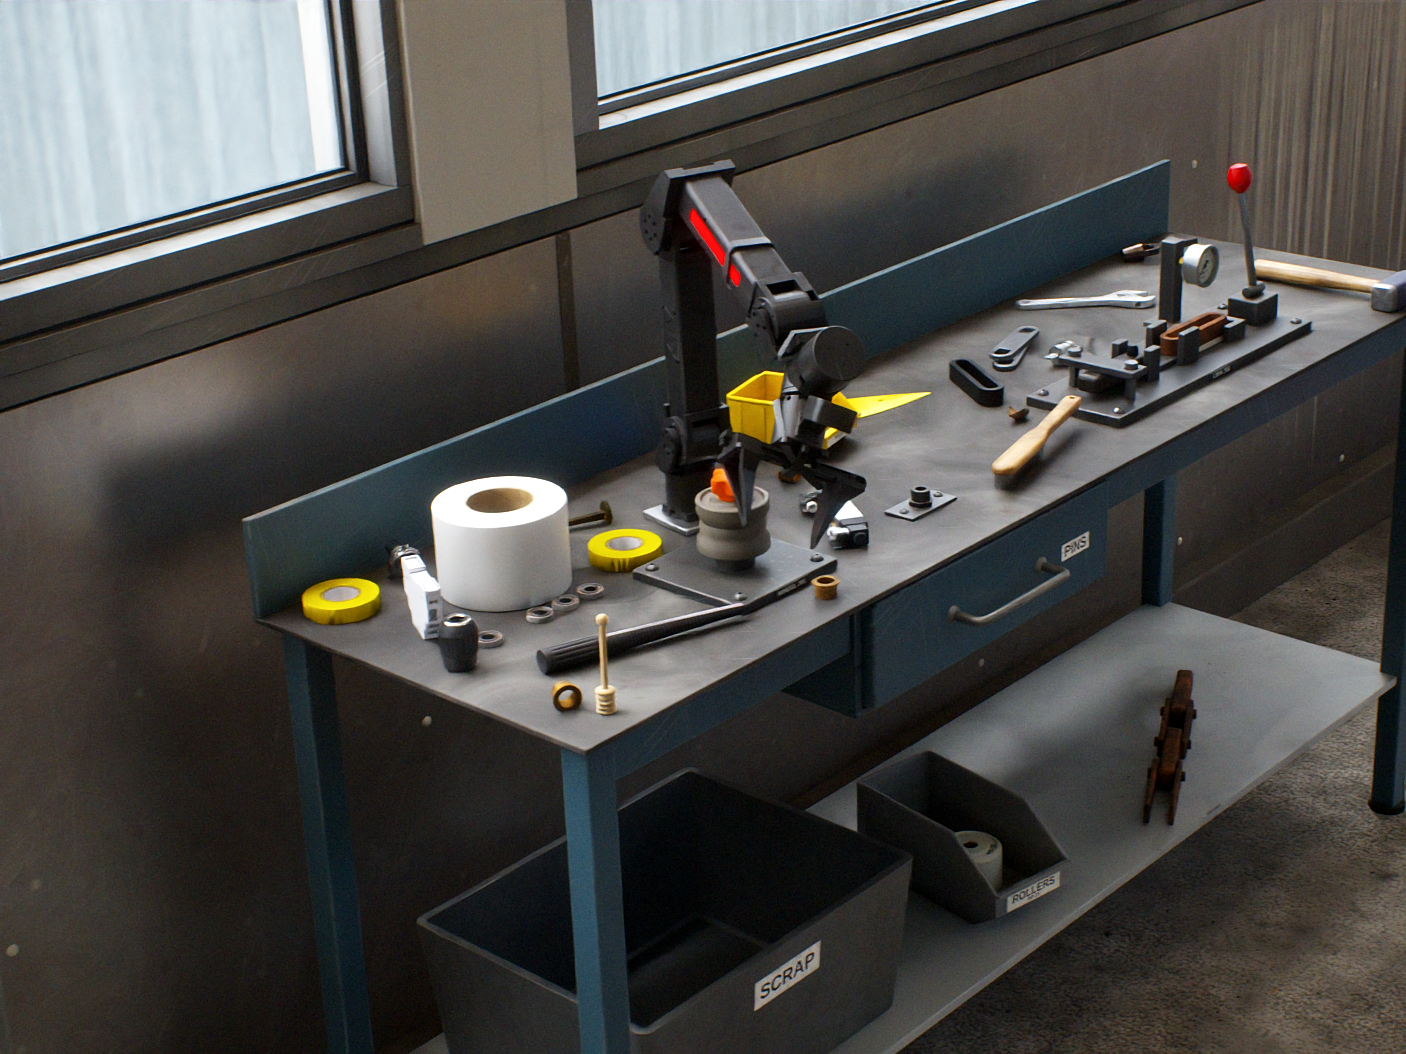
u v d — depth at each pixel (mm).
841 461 3184
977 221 3939
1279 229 4686
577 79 3198
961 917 3372
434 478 2953
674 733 2615
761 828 3262
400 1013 3358
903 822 3415
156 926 2996
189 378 2838
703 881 3361
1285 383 3463
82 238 2777
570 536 2987
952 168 3855
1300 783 4195
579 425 3123
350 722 3157
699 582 2818
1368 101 4828
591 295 3307
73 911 2896
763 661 2665
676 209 2824
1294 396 3493
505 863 3447
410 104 2983
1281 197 4662
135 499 2821
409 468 2918
